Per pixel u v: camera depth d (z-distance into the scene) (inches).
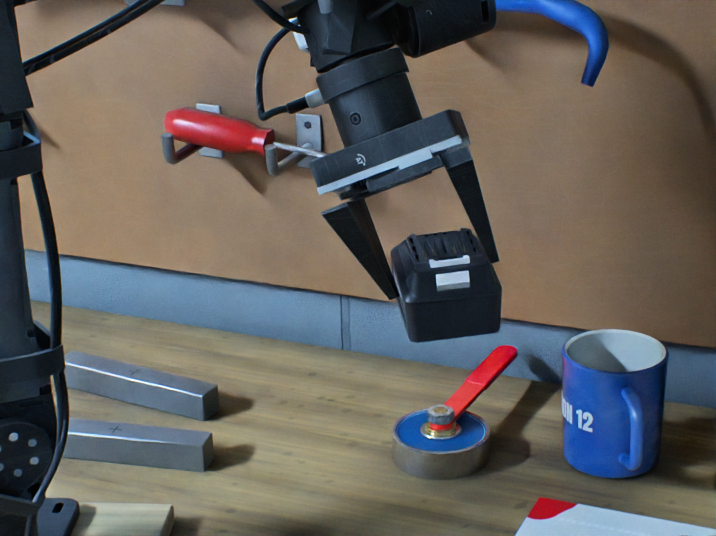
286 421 55.41
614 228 54.17
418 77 55.02
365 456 53.00
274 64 57.04
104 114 60.64
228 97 58.26
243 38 57.15
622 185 53.51
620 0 51.31
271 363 59.66
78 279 64.64
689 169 52.40
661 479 51.13
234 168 59.23
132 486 51.60
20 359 42.30
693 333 54.40
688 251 53.42
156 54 58.81
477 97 54.43
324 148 57.45
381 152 42.21
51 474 43.25
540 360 57.70
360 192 43.22
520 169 54.75
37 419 43.23
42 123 61.92
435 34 43.05
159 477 52.08
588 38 49.47
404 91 42.74
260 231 59.76
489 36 53.48
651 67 51.69
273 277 60.26
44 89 61.31
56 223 63.37
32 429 42.87
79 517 48.58
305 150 56.06
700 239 53.11
